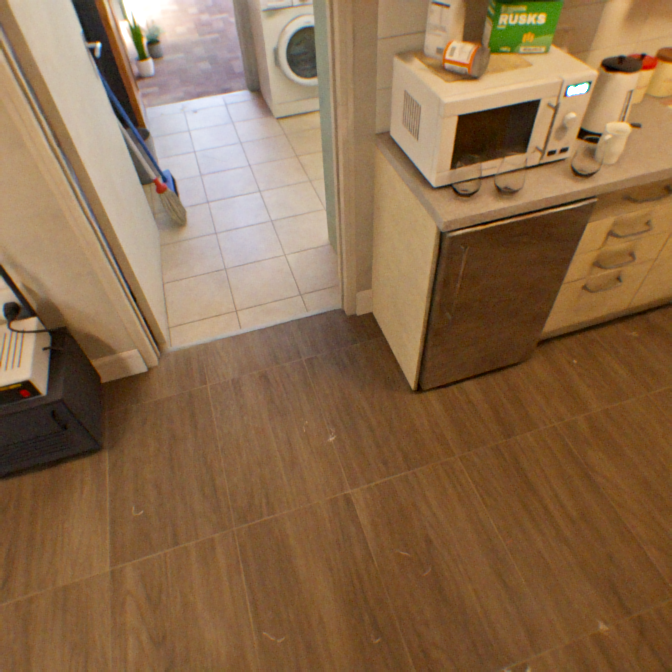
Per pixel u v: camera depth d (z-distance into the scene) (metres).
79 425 1.768
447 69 1.379
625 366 2.133
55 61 1.584
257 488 1.841
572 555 1.640
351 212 1.954
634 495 1.763
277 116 3.764
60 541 1.744
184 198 3.131
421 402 2.058
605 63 1.519
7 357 1.630
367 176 1.861
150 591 1.624
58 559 1.704
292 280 2.584
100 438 1.911
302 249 2.748
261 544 1.707
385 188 1.780
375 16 1.466
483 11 1.545
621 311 2.286
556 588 1.578
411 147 1.558
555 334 2.251
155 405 2.105
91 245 1.714
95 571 1.672
